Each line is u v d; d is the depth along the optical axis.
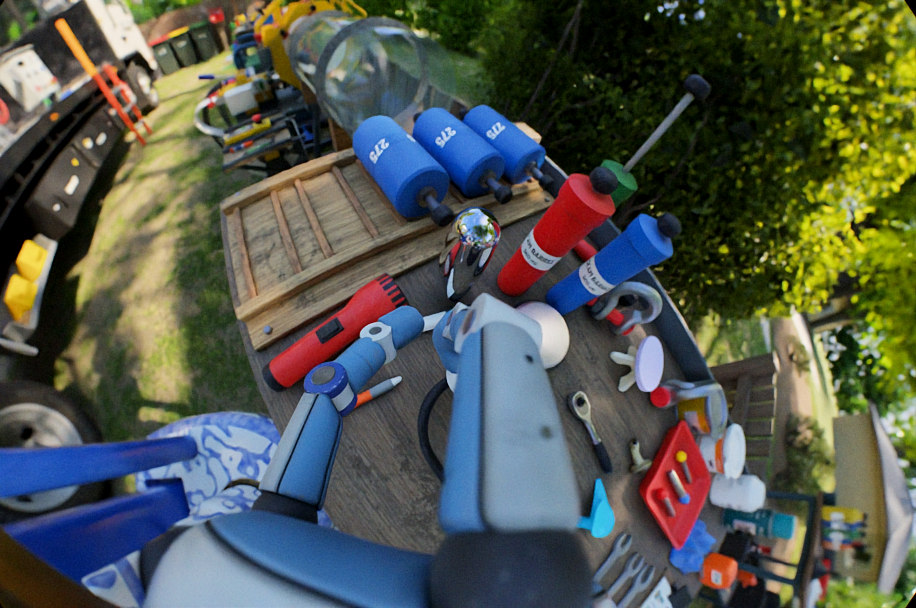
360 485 0.206
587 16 0.917
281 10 1.699
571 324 0.340
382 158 0.277
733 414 0.616
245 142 0.607
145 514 0.115
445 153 0.331
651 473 0.251
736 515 0.207
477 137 0.318
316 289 0.270
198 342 0.759
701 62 0.629
